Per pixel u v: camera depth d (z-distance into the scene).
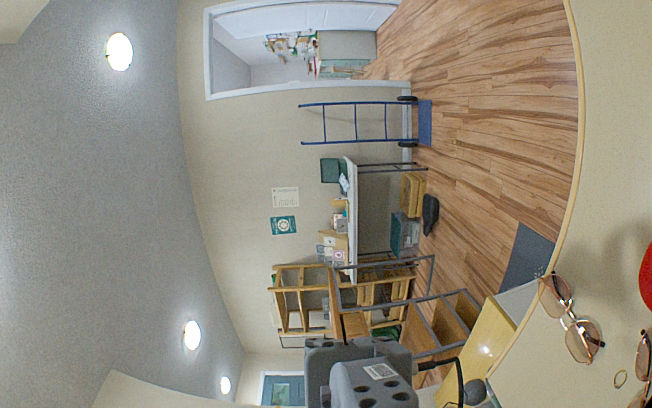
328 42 2.959
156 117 1.725
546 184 0.744
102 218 1.087
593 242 0.128
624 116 0.071
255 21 2.251
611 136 0.095
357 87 2.162
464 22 1.075
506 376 0.228
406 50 2.064
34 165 0.538
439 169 1.821
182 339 1.770
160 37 1.570
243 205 2.510
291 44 3.806
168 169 1.960
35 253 0.516
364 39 2.953
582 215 0.147
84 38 0.705
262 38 3.230
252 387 2.715
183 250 2.132
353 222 2.052
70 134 0.792
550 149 0.695
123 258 1.250
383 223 2.653
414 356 0.988
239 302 2.967
